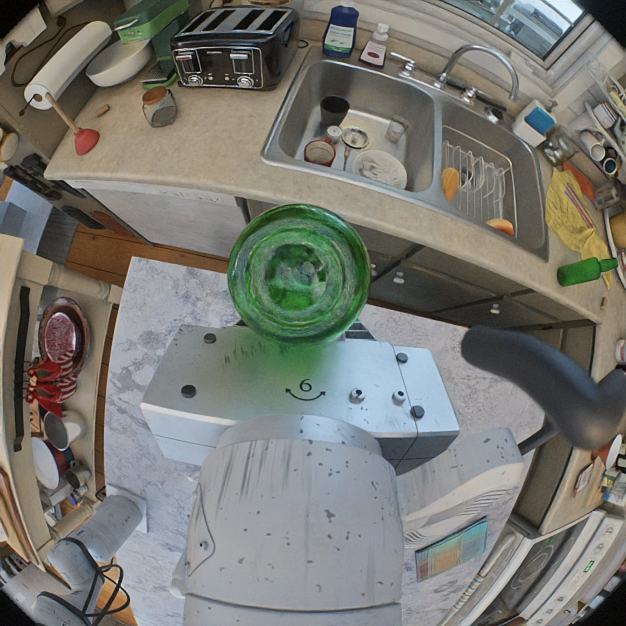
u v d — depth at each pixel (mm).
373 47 552
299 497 66
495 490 68
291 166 579
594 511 569
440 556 560
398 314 617
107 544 336
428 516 77
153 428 107
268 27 465
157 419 103
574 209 648
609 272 656
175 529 531
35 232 1155
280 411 108
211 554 56
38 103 331
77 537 287
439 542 565
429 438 106
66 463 1016
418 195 597
